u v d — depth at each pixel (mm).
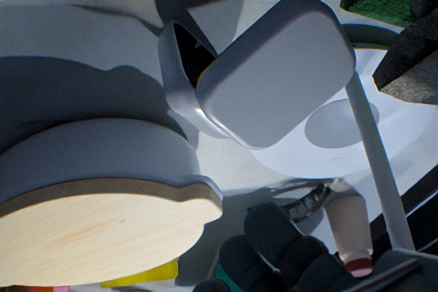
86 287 743
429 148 425
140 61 258
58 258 373
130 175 285
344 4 202
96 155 279
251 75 182
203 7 222
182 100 203
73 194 270
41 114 286
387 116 339
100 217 309
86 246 358
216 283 123
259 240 100
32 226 300
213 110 191
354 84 274
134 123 302
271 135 225
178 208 317
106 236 345
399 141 380
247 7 227
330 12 166
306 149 379
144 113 316
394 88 192
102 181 277
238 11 229
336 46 185
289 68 187
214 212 333
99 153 280
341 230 521
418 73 168
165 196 299
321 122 340
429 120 348
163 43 213
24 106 272
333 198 527
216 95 184
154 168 295
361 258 509
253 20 238
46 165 274
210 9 224
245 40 171
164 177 299
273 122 217
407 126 355
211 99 185
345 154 395
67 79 258
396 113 335
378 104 321
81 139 283
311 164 407
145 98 298
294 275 96
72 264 395
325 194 475
